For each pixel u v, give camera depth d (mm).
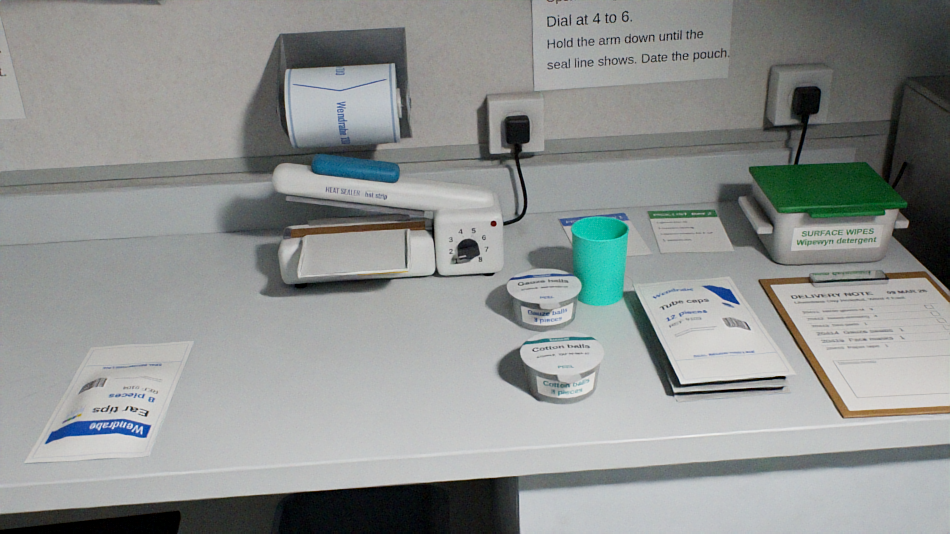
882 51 1526
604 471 1122
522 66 1496
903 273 1344
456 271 1371
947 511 1187
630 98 1531
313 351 1226
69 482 1018
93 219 1527
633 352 1197
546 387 1094
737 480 1142
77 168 1516
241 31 1443
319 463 1029
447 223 1336
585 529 1159
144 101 1480
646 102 1536
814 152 1562
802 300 1286
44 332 1292
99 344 1259
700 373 1102
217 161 1526
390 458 1033
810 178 1415
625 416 1081
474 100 1515
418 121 1524
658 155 1562
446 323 1275
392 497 1604
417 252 1357
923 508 1182
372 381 1161
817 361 1158
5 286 1413
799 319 1244
